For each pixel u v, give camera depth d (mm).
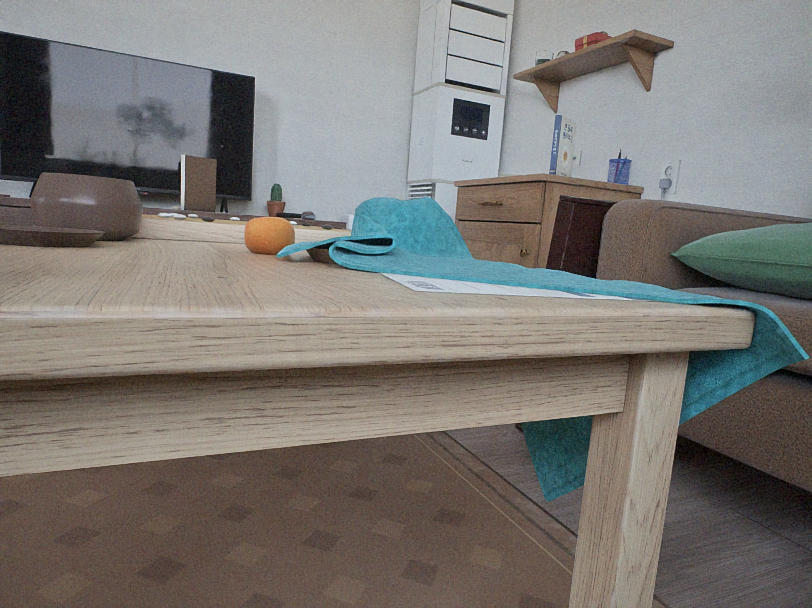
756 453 926
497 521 949
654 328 406
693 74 1906
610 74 2256
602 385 462
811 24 1563
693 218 1161
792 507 1096
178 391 319
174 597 704
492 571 807
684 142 1937
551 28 2597
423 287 426
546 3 2632
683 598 787
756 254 970
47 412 292
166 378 315
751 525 1012
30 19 2276
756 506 1089
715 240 1059
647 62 2041
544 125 2638
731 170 1777
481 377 408
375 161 3004
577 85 2433
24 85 2116
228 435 335
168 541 821
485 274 554
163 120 2334
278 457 1136
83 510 887
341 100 2873
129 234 714
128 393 307
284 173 2809
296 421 352
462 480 1094
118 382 304
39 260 422
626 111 2177
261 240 658
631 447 470
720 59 1815
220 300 296
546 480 710
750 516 1046
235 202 2731
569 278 587
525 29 2781
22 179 2161
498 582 783
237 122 2459
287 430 351
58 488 948
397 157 3055
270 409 344
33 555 766
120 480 992
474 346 341
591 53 2107
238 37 2618
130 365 260
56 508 886
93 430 303
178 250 631
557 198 1939
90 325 250
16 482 958
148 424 314
